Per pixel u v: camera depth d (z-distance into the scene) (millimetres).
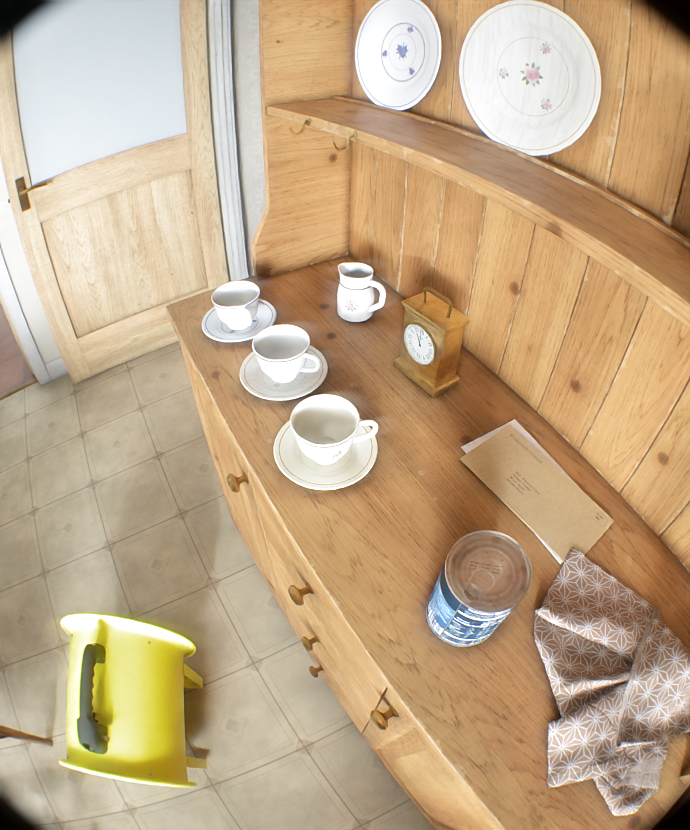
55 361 2022
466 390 743
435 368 702
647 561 523
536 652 455
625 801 293
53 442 1788
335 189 909
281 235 920
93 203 1561
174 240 1896
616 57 319
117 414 1907
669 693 358
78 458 1735
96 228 1642
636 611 472
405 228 823
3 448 1751
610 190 434
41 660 1140
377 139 503
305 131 782
